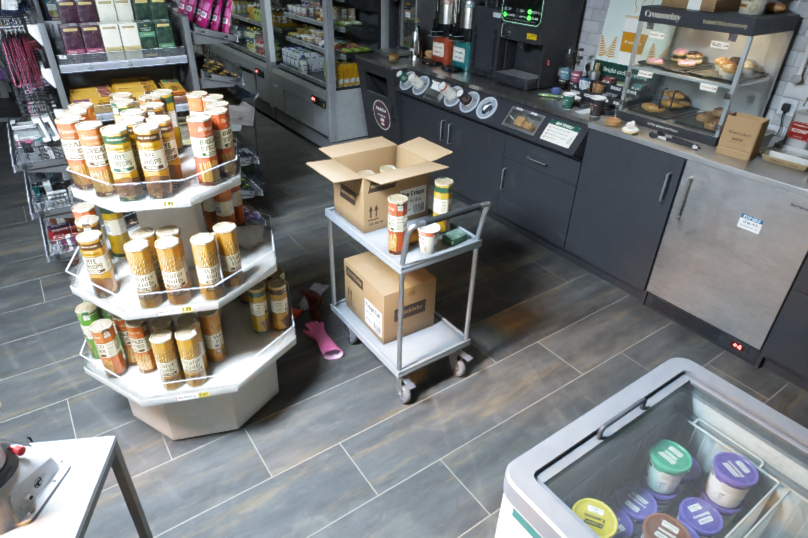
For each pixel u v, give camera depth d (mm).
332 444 2262
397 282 2463
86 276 2027
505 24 3727
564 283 3373
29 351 2716
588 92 3472
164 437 2273
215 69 3087
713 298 2792
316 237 3814
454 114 4067
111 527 1925
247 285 2009
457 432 2332
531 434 2332
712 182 2628
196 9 3205
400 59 4573
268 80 5835
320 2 5320
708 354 2818
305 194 4444
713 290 2780
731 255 2653
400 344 2266
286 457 2200
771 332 2619
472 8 3989
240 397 2256
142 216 1944
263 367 2165
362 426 2349
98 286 1845
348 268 2621
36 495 1196
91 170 1723
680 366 1464
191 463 2165
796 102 2822
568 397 2527
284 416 2387
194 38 2945
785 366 2591
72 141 1729
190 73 3027
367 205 2248
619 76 3552
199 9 3187
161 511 1982
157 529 1922
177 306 1865
